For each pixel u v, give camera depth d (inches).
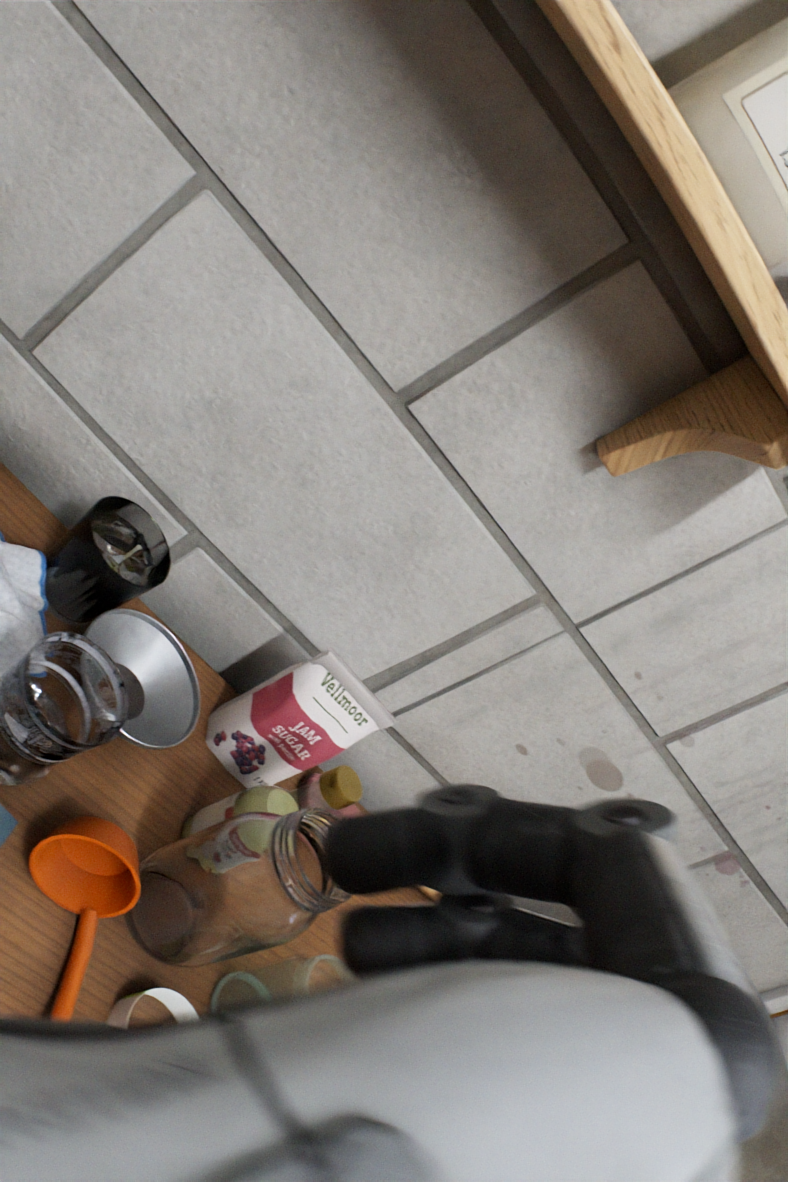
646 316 23.50
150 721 26.64
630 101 14.80
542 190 21.75
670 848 3.86
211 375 26.12
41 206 23.21
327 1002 2.06
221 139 21.72
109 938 22.84
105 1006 21.59
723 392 23.06
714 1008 2.54
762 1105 2.41
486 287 23.58
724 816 35.85
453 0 19.03
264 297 24.45
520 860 4.27
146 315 25.10
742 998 2.58
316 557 29.86
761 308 16.89
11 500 27.34
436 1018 2.01
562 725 33.47
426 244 23.01
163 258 23.97
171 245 23.71
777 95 15.44
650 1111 2.05
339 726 29.09
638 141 17.02
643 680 31.63
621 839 3.90
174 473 28.41
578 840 4.15
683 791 35.17
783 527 27.07
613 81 14.62
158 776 27.46
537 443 26.34
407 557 29.46
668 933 3.00
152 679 27.61
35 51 20.46
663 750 33.95
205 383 26.30
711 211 15.85
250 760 29.93
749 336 19.73
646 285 22.96
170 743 26.01
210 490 28.67
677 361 24.19
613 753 34.14
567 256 22.77
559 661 31.53
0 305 25.23
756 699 31.82
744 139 16.08
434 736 34.55
